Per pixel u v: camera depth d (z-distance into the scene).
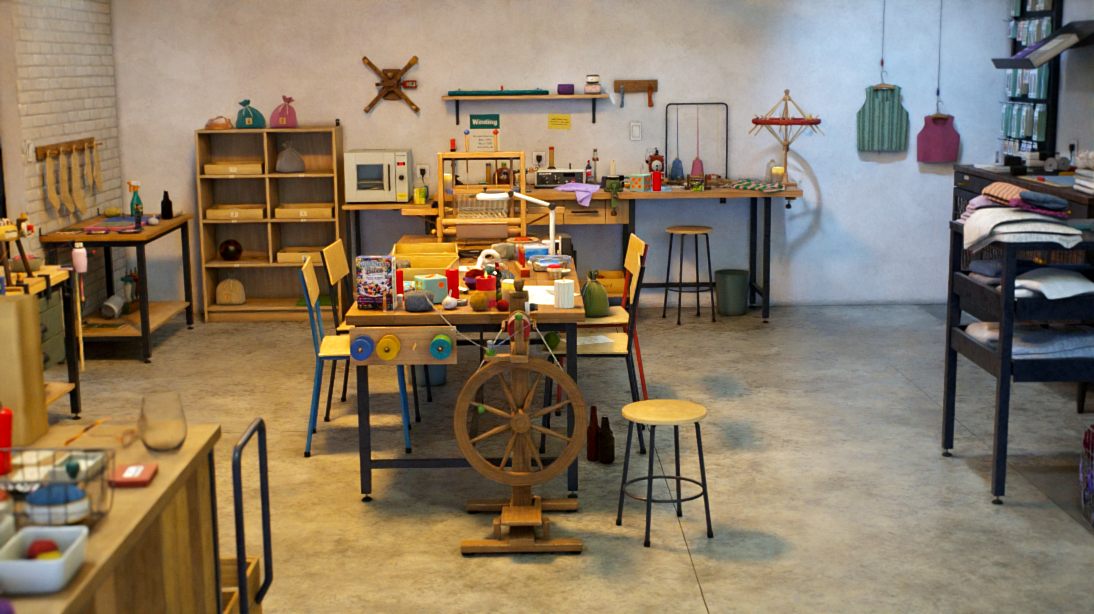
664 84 9.076
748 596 4.299
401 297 5.279
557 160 9.156
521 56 9.032
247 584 3.172
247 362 7.762
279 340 8.370
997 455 5.116
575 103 9.091
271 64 9.023
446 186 8.686
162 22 8.966
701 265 9.294
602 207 8.602
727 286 8.947
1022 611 4.156
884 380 7.153
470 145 9.131
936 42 9.047
